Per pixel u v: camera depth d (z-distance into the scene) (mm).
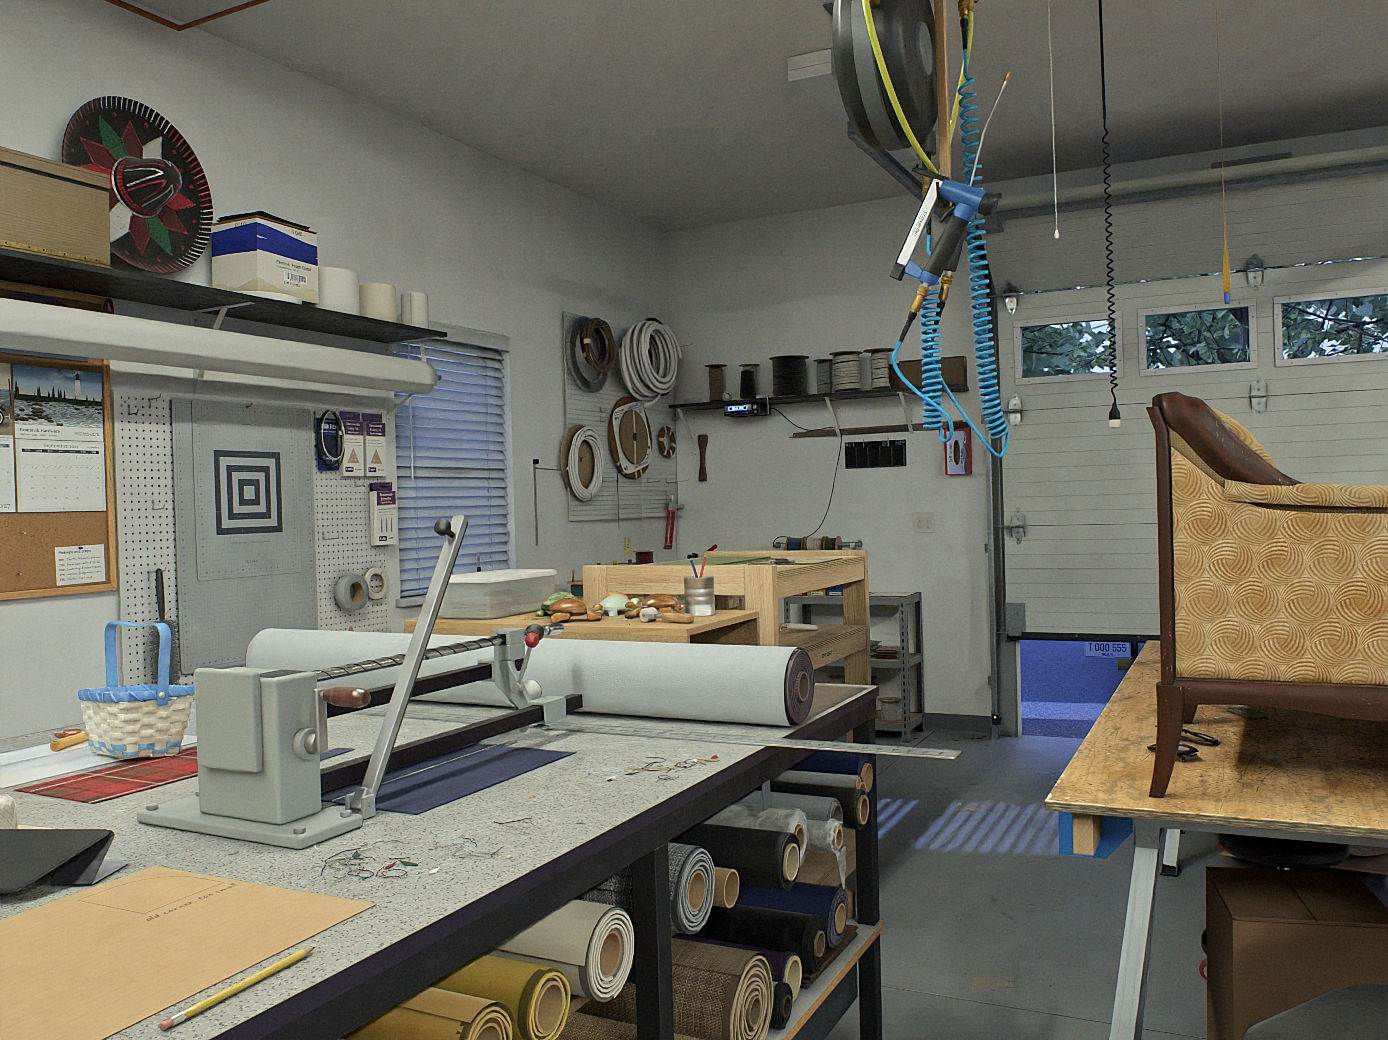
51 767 1825
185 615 3625
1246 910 2175
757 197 6101
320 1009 970
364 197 4462
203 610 3689
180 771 1777
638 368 6097
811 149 5288
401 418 4694
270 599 3947
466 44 3966
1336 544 1901
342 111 4358
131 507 3465
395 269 4620
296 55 4004
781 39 4008
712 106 4674
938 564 6102
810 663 2078
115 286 3274
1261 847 2714
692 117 4801
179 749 1901
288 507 4029
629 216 6403
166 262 3562
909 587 6179
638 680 2107
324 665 2471
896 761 5441
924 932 3276
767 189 5949
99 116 3389
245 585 3849
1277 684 1952
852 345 6296
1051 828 4260
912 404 6144
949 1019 2717
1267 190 4892
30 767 1828
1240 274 5305
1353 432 5121
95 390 3374
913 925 3333
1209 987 2411
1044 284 5683
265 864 1295
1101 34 3478
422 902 1157
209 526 3716
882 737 6002
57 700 3254
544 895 1283
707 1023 1752
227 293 3483
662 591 3354
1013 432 5827
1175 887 3570
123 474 3442
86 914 1135
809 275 6402
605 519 6095
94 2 3396
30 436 3185
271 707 1396
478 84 4348
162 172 3399
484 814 1490
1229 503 1978
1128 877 3682
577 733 2013
